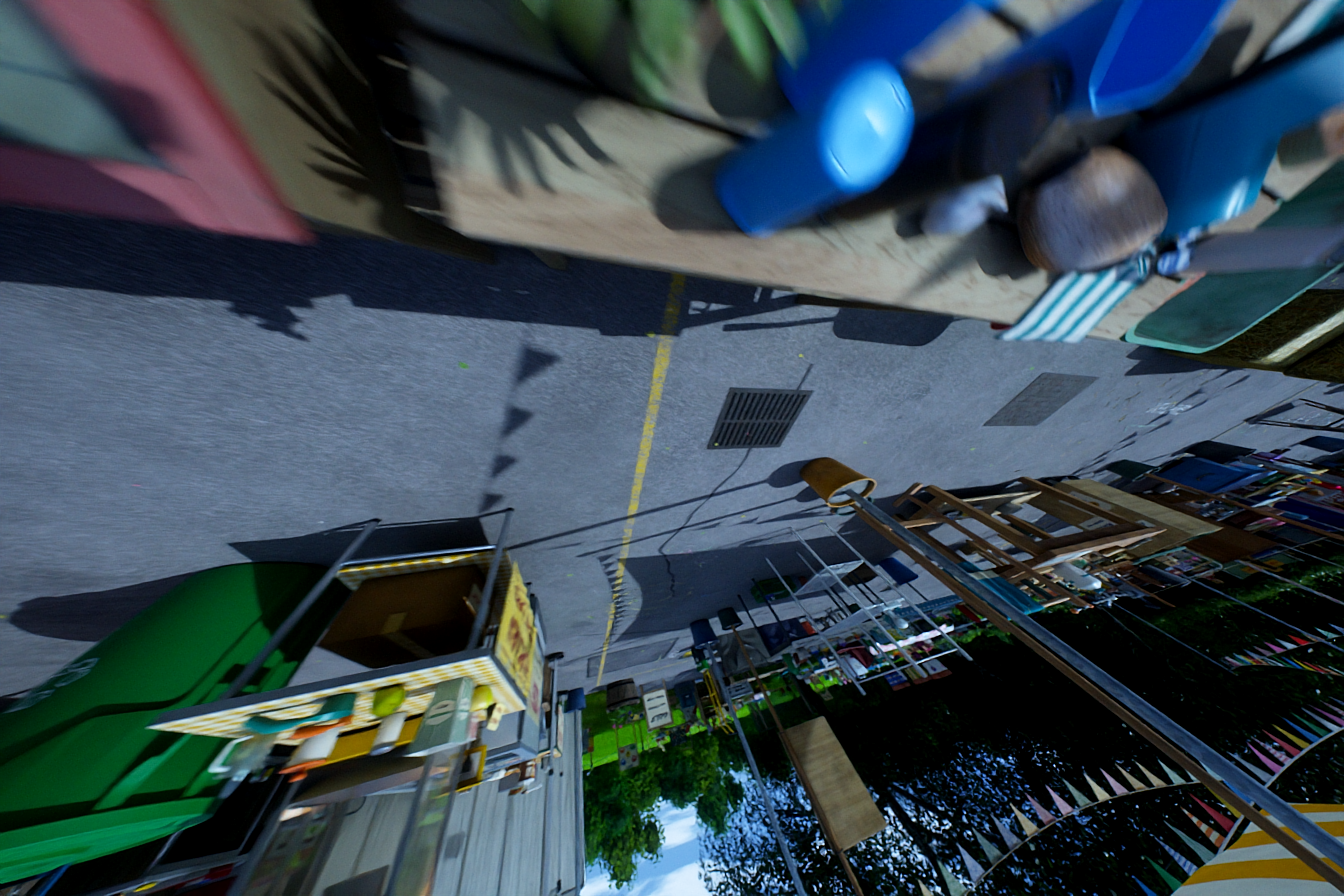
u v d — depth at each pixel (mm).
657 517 1790
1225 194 240
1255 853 1919
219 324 725
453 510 1346
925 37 139
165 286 660
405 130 470
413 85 444
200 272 658
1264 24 226
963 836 5420
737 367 1174
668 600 2847
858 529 2741
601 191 202
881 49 148
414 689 858
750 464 1642
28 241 576
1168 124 225
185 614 1058
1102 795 2451
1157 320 938
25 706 820
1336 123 214
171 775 814
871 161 150
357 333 803
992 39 196
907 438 1845
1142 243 258
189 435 878
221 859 2119
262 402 863
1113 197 231
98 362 720
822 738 2587
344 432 981
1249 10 218
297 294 721
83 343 691
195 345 741
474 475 1235
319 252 680
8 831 645
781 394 1330
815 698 9671
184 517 1055
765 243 248
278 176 193
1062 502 2864
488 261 698
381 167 299
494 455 1189
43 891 1605
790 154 157
